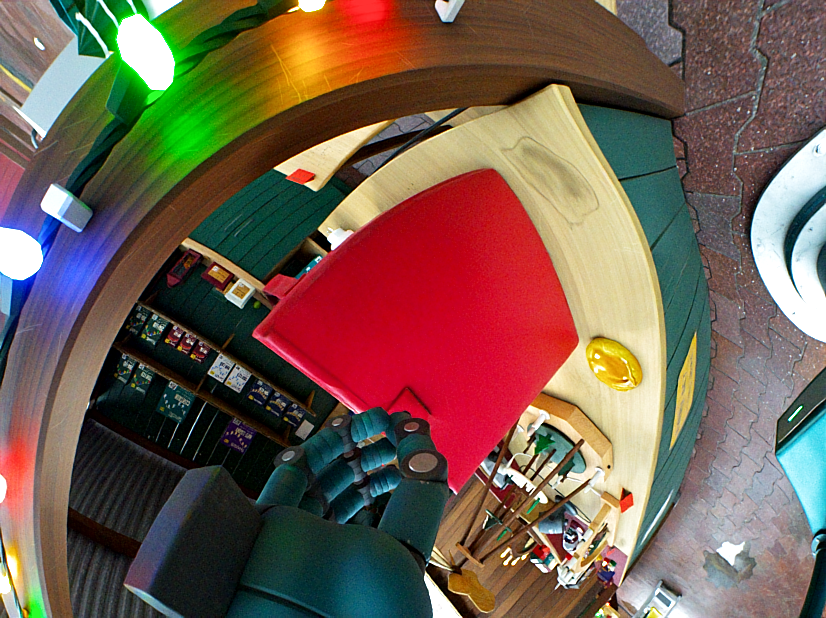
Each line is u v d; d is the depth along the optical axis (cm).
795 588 47.0
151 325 90.7
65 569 7.0
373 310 17.1
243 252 83.7
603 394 36.8
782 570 63.8
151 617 85.4
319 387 203.8
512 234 17.1
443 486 12.6
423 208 13.0
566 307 25.8
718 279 21.9
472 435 30.0
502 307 22.1
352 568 7.0
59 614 5.3
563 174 7.4
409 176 16.2
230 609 5.3
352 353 18.4
